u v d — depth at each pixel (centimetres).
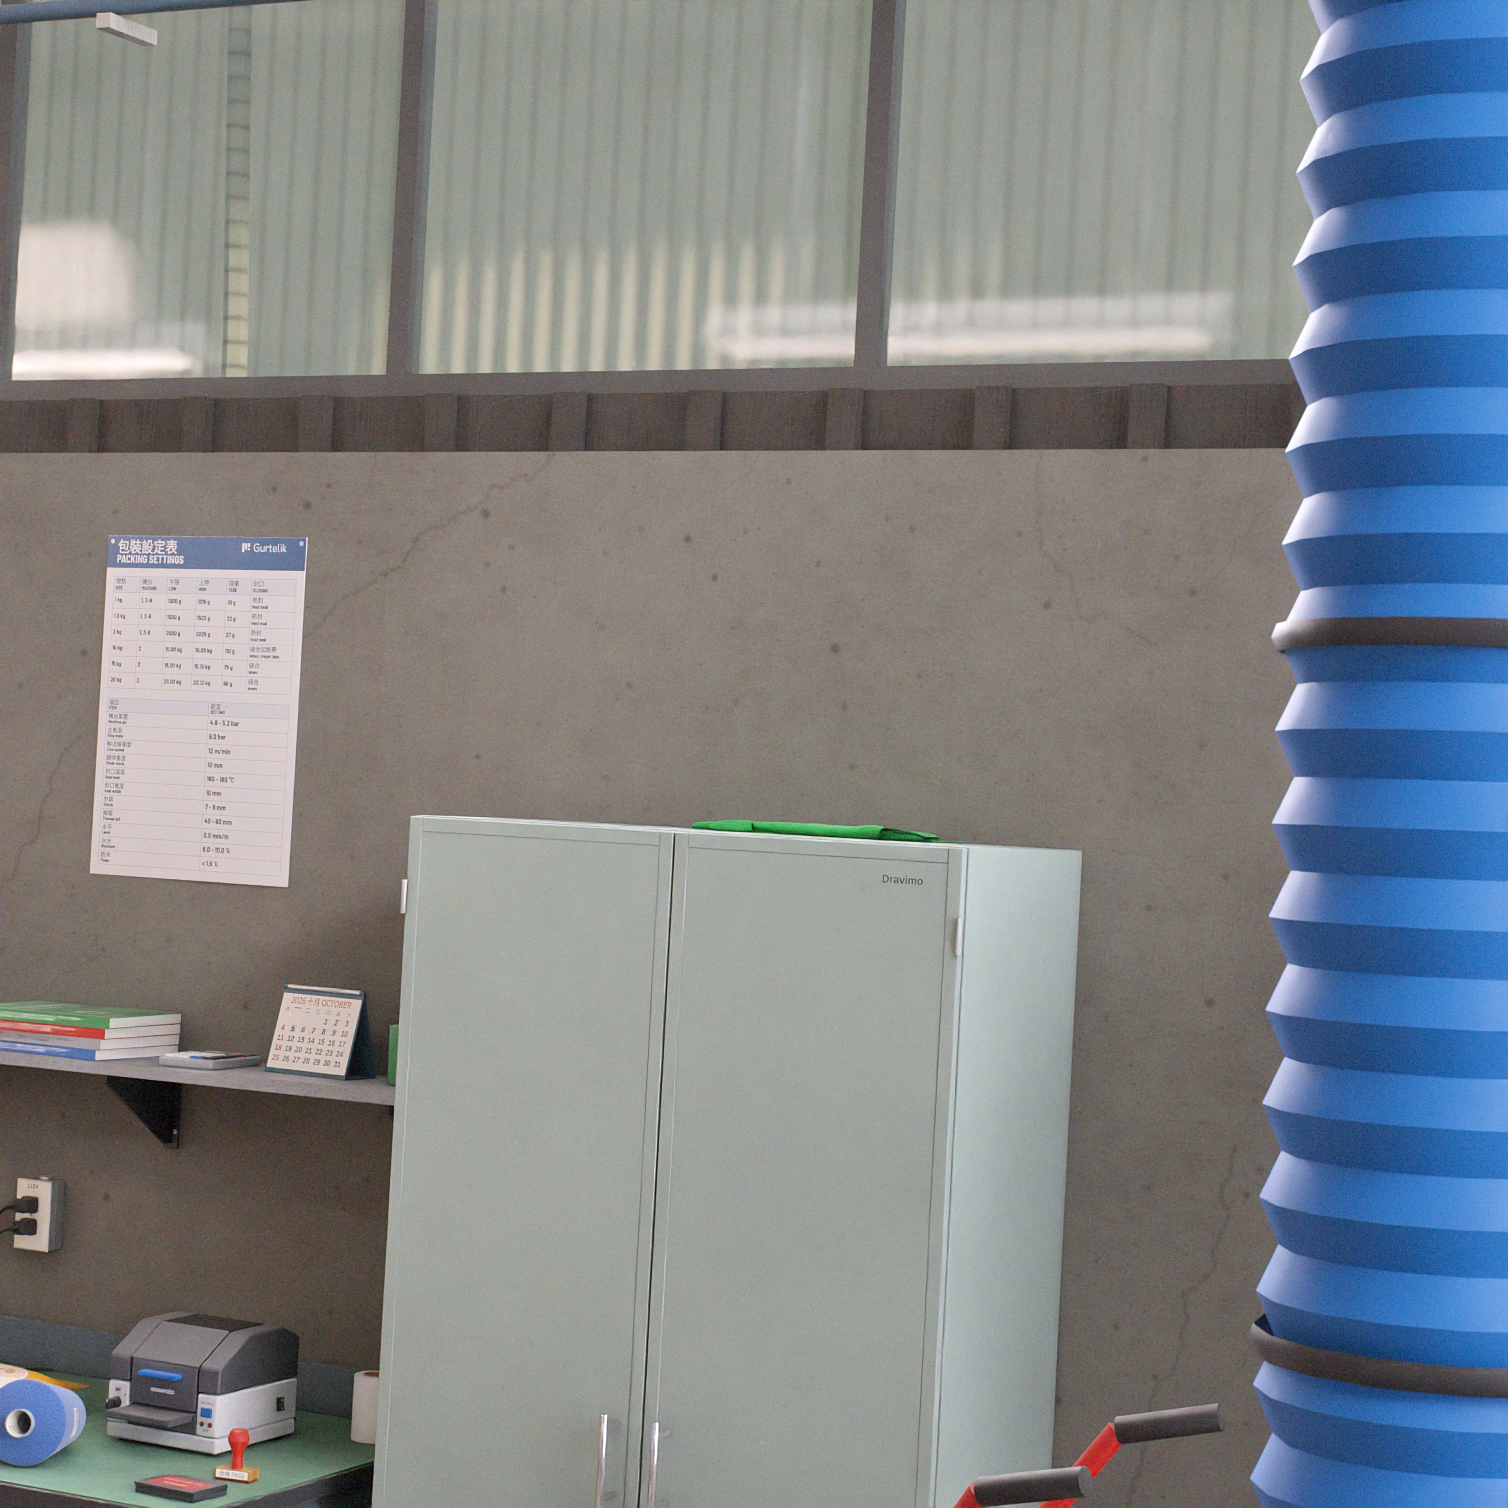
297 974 529.3
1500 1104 129.2
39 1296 551.2
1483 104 130.3
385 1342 464.9
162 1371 484.3
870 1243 430.2
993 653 474.3
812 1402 433.2
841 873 434.3
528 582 511.9
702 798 495.8
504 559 514.1
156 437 552.1
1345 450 132.6
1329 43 135.2
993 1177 439.9
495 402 520.8
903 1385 427.1
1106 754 465.5
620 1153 448.3
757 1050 439.1
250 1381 486.9
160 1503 449.0
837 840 436.7
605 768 504.0
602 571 505.7
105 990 547.4
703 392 500.3
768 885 439.3
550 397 516.0
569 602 508.2
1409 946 129.9
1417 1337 129.2
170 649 543.7
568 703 507.6
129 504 549.2
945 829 476.7
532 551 511.8
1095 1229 463.4
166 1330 491.7
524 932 457.0
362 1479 480.9
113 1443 487.1
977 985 432.0
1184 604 460.9
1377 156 132.0
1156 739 462.1
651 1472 439.0
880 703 482.5
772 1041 438.1
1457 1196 129.2
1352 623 131.4
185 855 540.5
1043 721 470.2
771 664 491.2
